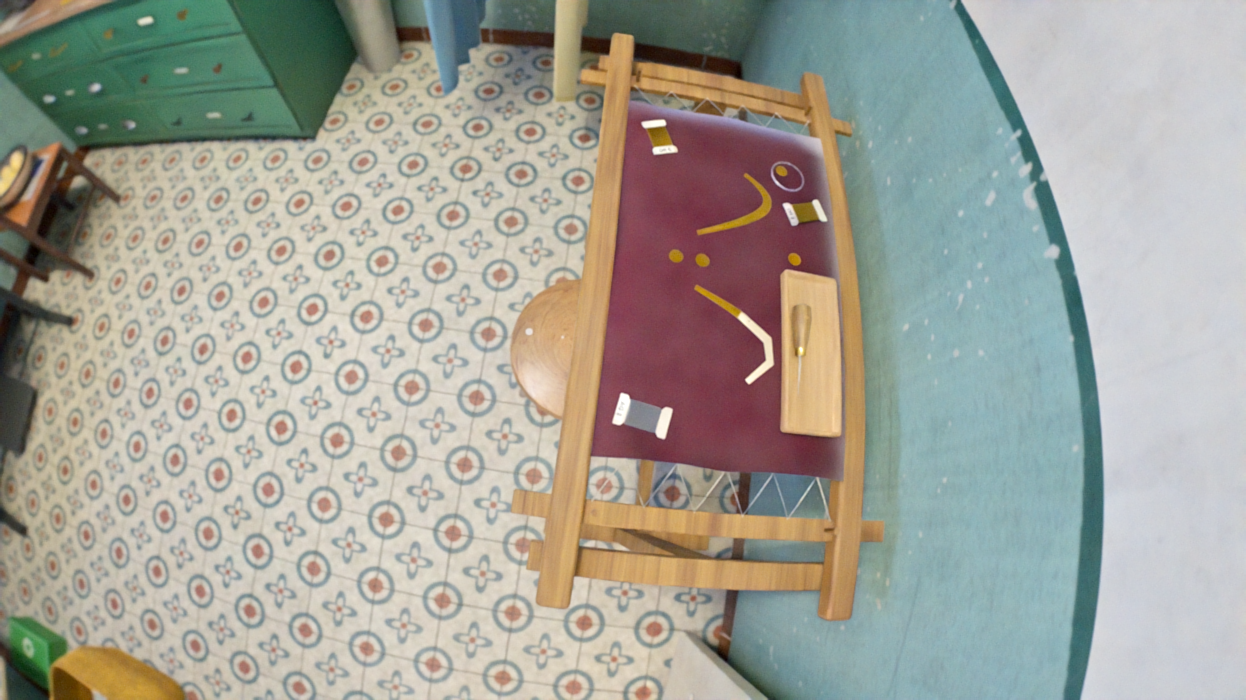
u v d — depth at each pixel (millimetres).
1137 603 200
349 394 1451
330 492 1358
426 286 1561
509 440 1413
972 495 488
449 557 1310
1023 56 405
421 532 1328
